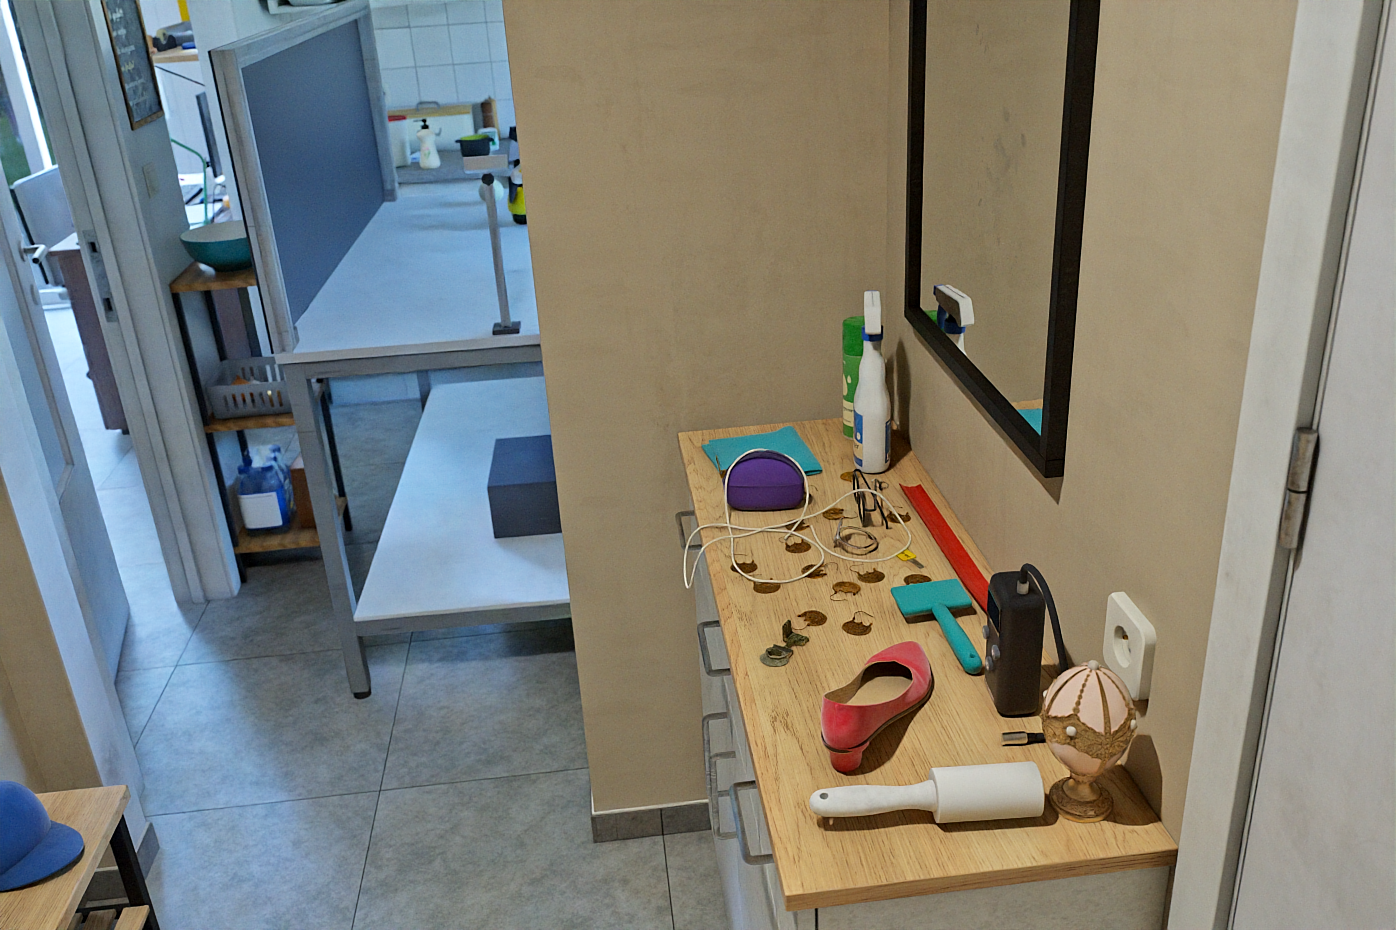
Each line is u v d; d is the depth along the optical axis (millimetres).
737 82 1904
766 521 1781
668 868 2407
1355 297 794
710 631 1922
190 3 4056
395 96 4900
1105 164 1158
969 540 1696
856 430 1893
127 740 2654
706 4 1853
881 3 1879
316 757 2793
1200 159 980
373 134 3905
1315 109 797
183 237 3289
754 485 1787
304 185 2981
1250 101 899
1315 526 863
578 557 2218
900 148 1891
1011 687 1306
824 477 1907
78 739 2265
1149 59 1050
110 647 3136
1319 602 867
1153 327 1090
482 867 2438
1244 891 1016
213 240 3383
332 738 2855
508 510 3194
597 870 2413
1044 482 1400
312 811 2622
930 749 1285
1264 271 875
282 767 2766
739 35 1876
